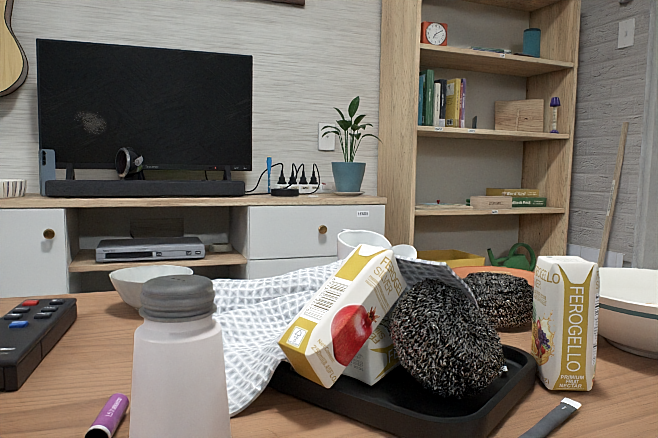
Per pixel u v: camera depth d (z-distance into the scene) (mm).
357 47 2237
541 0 2336
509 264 2420
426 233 2436
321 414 353
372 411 332
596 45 2360
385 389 381
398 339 358
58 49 1683
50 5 1805
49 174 1653
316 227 1804
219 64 1860
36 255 1498
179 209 2002
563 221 2350
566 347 385
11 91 1764
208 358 262
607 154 2320
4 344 406
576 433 331
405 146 2072
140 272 639
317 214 1800
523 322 542
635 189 2189
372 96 2287
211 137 1878
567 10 2293
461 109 2134
